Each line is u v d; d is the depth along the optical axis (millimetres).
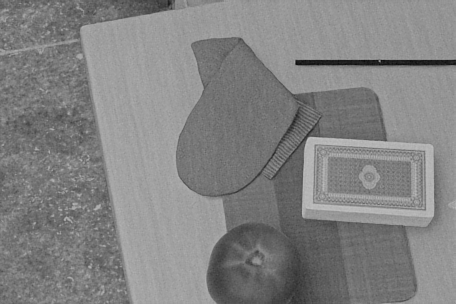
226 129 780
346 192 747
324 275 744
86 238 1708
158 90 810
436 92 791
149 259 761
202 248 761
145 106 806
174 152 790
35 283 1688
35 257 1703
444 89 791
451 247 747
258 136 780
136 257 762
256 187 771
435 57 801
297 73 806
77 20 1856
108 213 1721
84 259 1696
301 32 818
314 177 753
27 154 1771
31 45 1846
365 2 823
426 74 797
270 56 813
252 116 783
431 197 740
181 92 807
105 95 812
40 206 1735
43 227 1721
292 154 779
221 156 778
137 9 1855
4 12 1874
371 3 822
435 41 806
